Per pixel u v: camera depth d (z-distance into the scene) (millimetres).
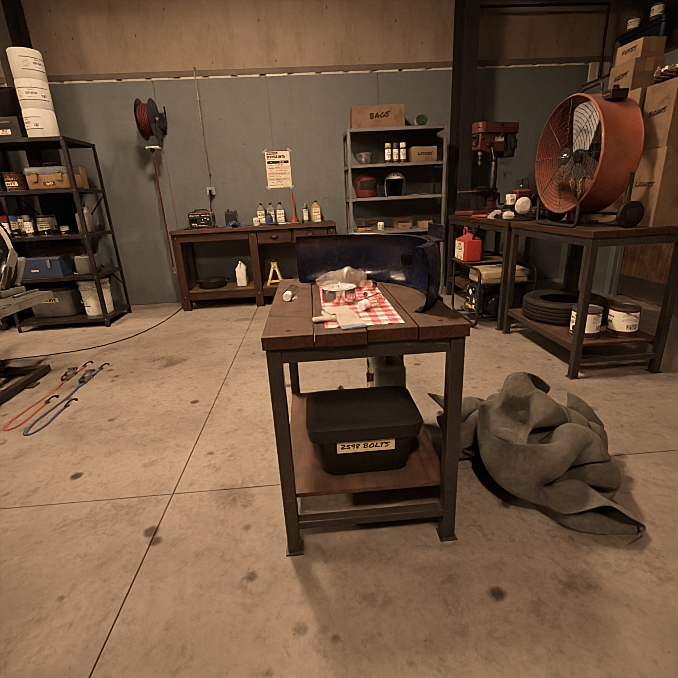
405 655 1079
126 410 2463
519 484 1437
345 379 2728
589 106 2433
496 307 3575
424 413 2257
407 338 1167
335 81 4476
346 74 4461
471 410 1977
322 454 1409
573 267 3307
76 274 4180
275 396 1206
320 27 4396
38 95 3563
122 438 2165
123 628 1186
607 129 2201
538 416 1602
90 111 4405
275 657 1090
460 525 1489
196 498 1695
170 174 4660
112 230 4433
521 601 1204
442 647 1093
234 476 1819
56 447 2114
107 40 4305
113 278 4990
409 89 4551
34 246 4459
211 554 1421
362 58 4528
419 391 2510
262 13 4321
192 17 4286
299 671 1055
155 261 4960
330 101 4535
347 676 1038
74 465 1957
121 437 2175
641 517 1483
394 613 1188
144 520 1591
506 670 1034
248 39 4387
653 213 2288
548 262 5311
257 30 4366
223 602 1248
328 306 1415
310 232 4498
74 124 4434
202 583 1314
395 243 1715
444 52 4559
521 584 1256
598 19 4554
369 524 1515
